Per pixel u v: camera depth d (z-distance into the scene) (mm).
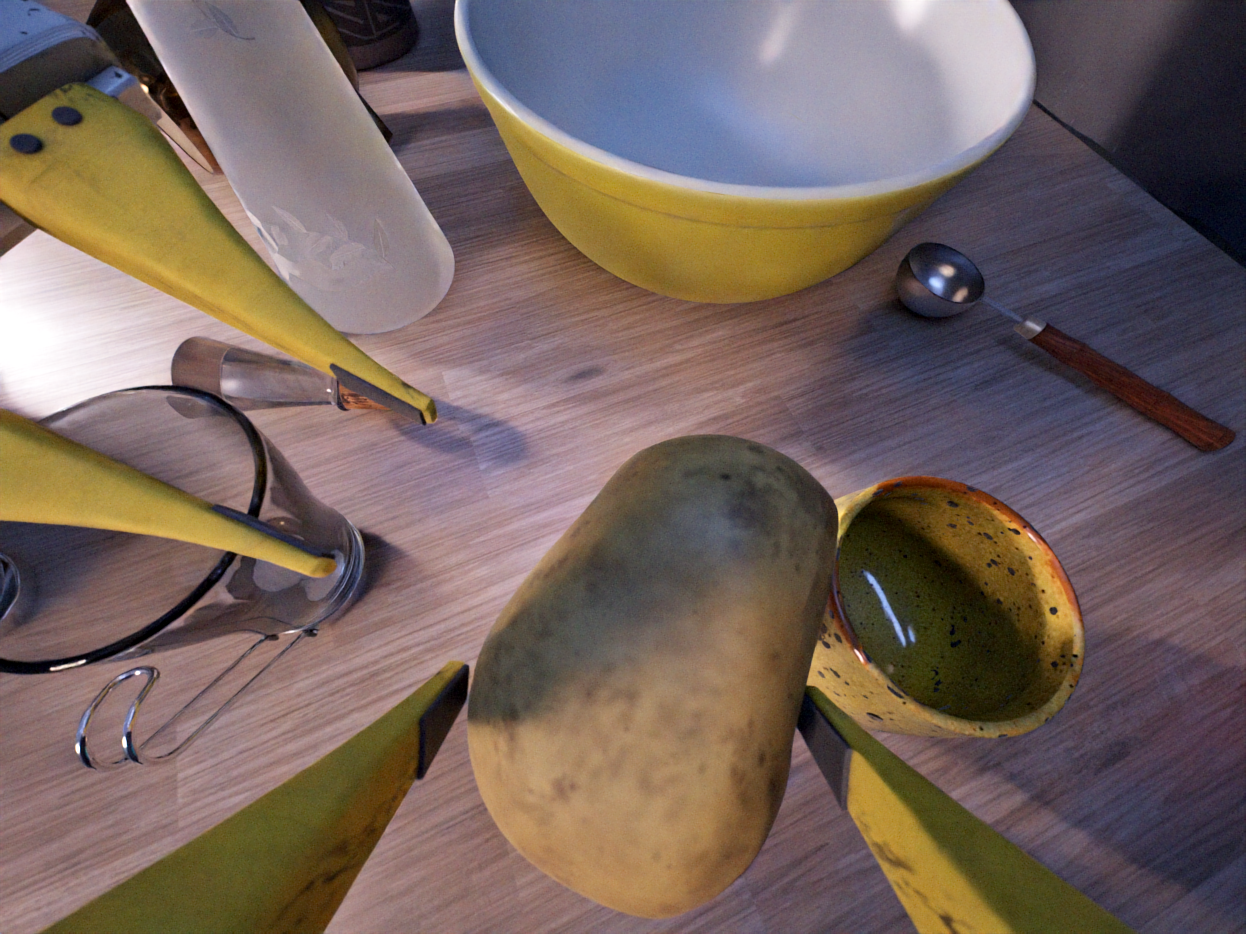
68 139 91
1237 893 176
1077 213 334
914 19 253
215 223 96
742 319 284
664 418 253
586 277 294
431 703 80
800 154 312
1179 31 313
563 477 237
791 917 169
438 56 391
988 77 217
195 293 94
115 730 186
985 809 184
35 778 179
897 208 173
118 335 264
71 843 171
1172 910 173
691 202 163
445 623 206
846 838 179
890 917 170
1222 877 178
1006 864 52
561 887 170
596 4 278
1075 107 371
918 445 251
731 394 261
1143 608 219
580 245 229
